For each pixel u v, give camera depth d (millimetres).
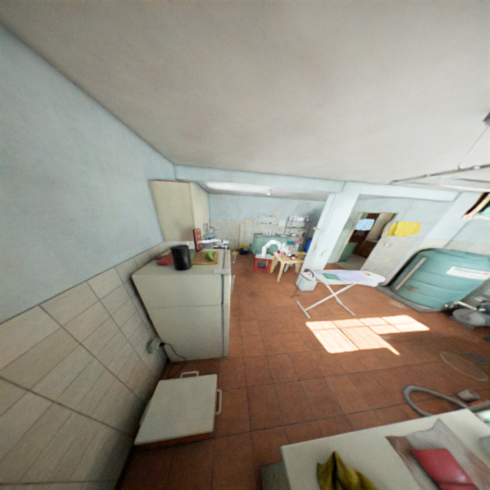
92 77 463
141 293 799
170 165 1316
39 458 417
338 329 1773
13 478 366
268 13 291
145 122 700
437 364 1409
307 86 453
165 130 764
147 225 959
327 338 1636
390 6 272
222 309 978
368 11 280
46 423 432
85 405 552
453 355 1512
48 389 435
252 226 4367
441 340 1694
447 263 1932
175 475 753
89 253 560
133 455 806
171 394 890
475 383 1260
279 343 1541
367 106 521
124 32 336
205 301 897
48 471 439
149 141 907
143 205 910
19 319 372
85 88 509
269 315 1948
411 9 274
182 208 1078
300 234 4521
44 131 418
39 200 409
